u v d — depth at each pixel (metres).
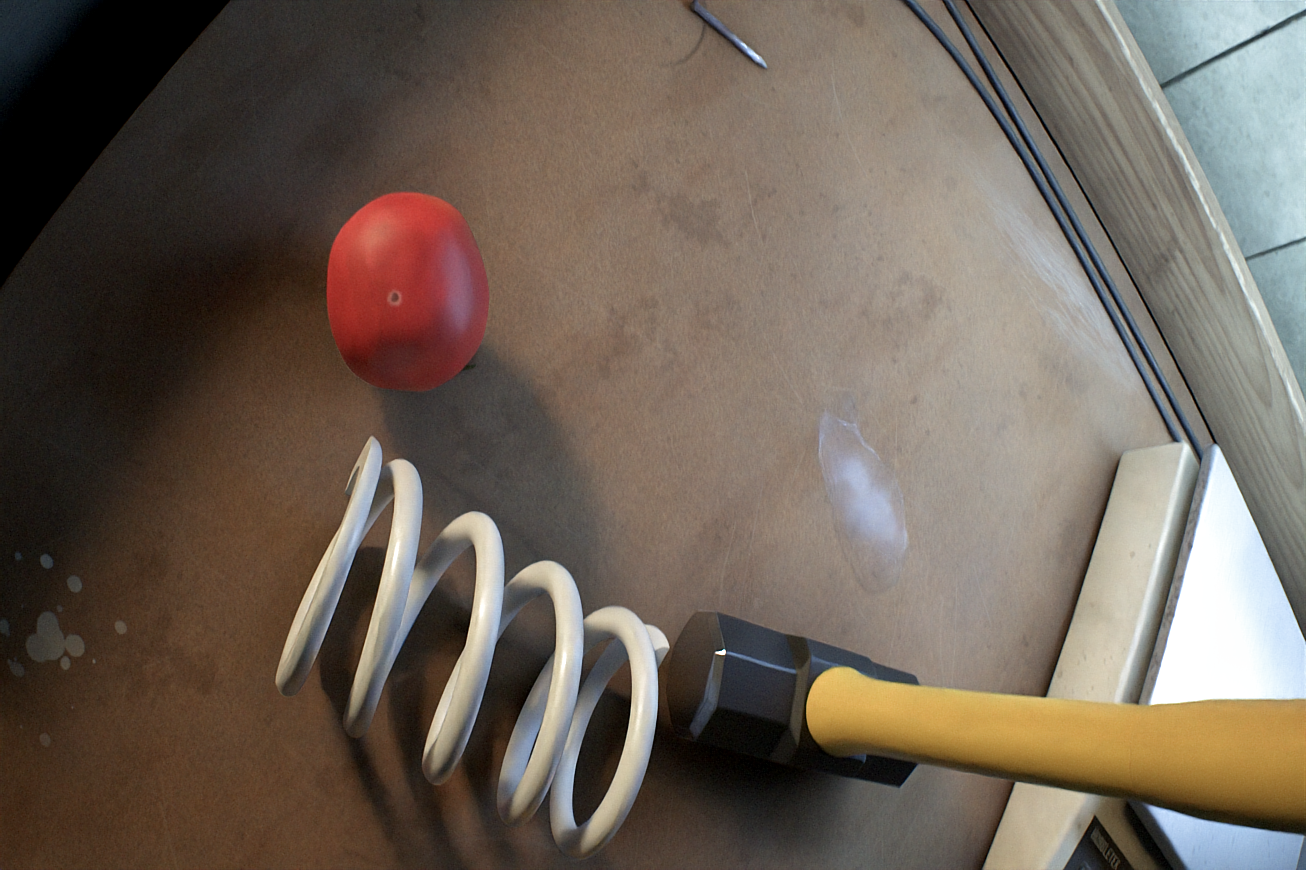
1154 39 0.514
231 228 0.333
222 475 0.322
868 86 0.490
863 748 0.338
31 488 0.288
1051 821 0.435
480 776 0.353
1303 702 0.179
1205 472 0.478
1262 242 0.545
